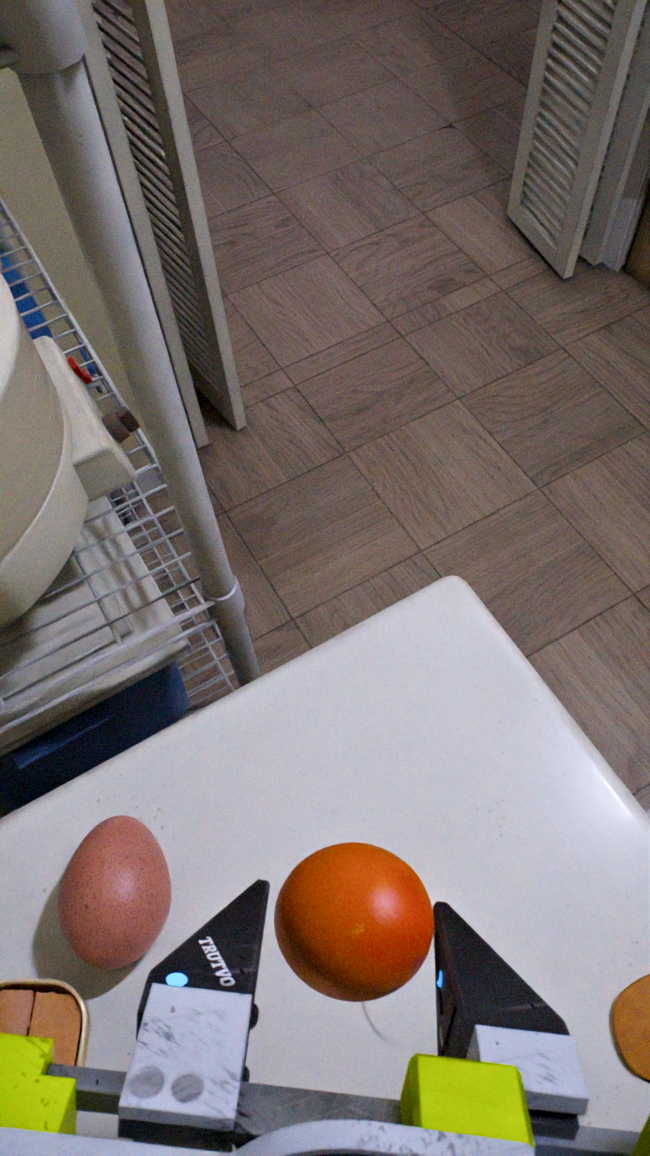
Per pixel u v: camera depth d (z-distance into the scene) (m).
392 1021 0.424
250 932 0.216
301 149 2.375
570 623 1.562
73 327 0.802
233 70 2.605
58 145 0.312
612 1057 0.412
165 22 1.098
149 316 0.394
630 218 1.932
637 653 1.525
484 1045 0.176
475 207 2.210
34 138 1.096
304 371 1.925
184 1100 0.157
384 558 1.652
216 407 1.850
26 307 1.022
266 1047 0.420
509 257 2.102
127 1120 0.156
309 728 0.507
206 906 0.456
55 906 0.459
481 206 2.212
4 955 0.447
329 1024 0.425
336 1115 0.161
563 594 1.595
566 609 1.578
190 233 1.387
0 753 0.745
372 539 1.677
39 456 0.572
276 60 2.626
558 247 2.000
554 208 1.965
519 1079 0.159
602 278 2.049
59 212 1.193
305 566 1.650
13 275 1.054
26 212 1.167
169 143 1.251
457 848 0.467
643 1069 0.406
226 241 2.177
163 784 0.493
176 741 0.506
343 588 1.620
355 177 2.298
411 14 2.740
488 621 0.542
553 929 0.444
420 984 0.432
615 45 1.572
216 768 0.496
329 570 1.643
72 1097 0.168
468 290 2.045
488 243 2.133
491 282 2.057
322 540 1.680
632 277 2.047
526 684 0.517
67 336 1.364
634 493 1.711
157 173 1.394
